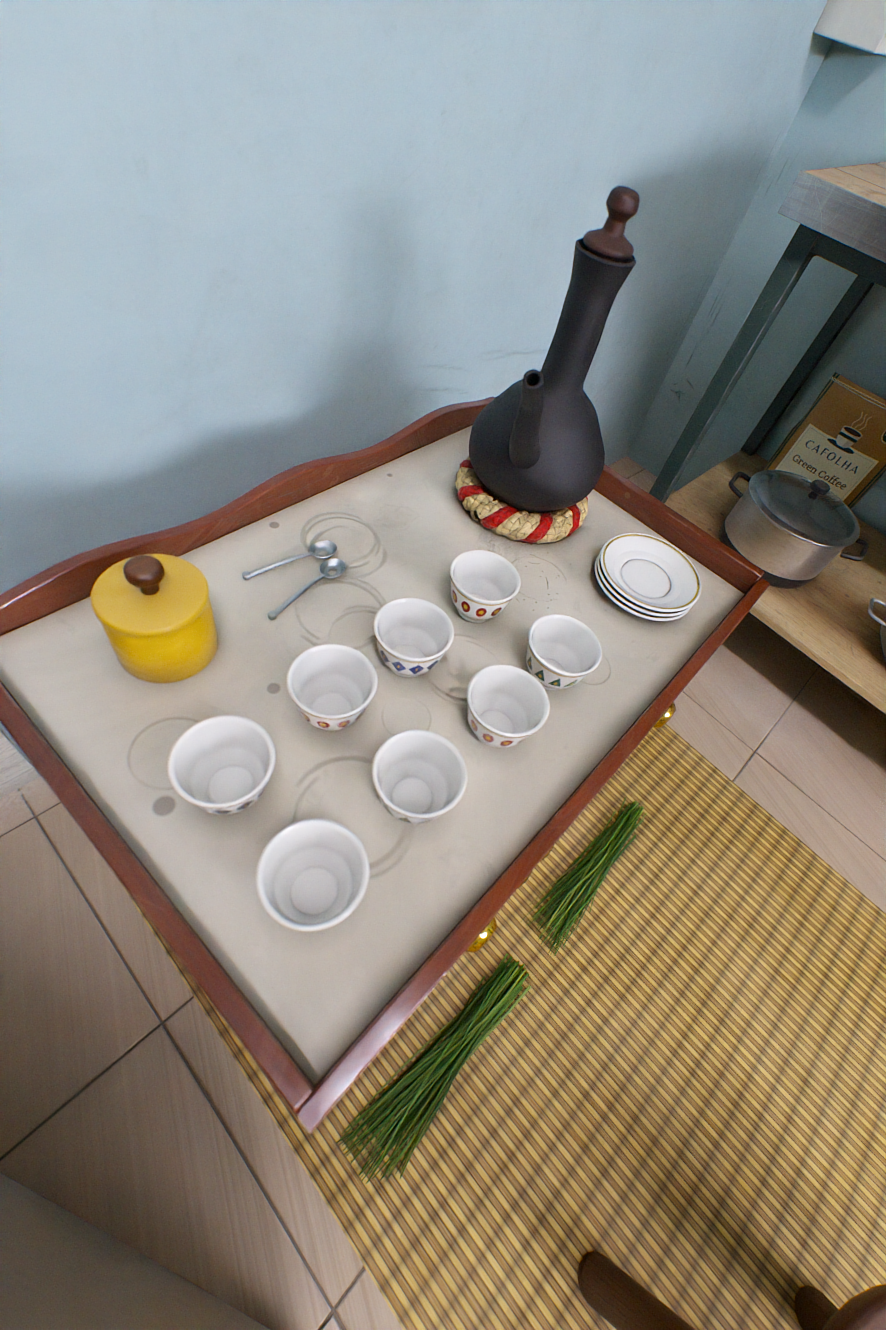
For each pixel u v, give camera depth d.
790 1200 0.691
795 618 1.026
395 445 0.644
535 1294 0.602
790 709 1.171
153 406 0.580
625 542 0.610
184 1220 0.587
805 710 1.178
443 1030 0.721
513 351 0.934
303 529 0.563
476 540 0.604
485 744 0.463
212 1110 0.639
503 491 0.573
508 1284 0.602
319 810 0.405
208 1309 0.528
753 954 0.855
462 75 0.578
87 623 0.455
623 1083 0.726
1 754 0.730
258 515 0.556
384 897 0.379
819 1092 0.765
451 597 0.550
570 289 0.475
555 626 0.505
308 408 0.720
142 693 0.430
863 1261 0.673
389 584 0.544
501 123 0.643
